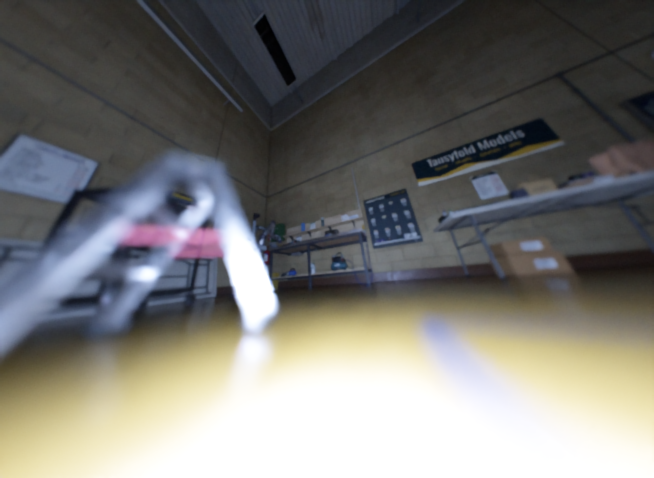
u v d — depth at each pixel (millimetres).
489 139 2209
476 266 1897
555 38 2174
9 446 175
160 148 2316
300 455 140
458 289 995
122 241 993
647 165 1153
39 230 1364
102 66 1941
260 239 2422
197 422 184
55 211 1451
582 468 115
